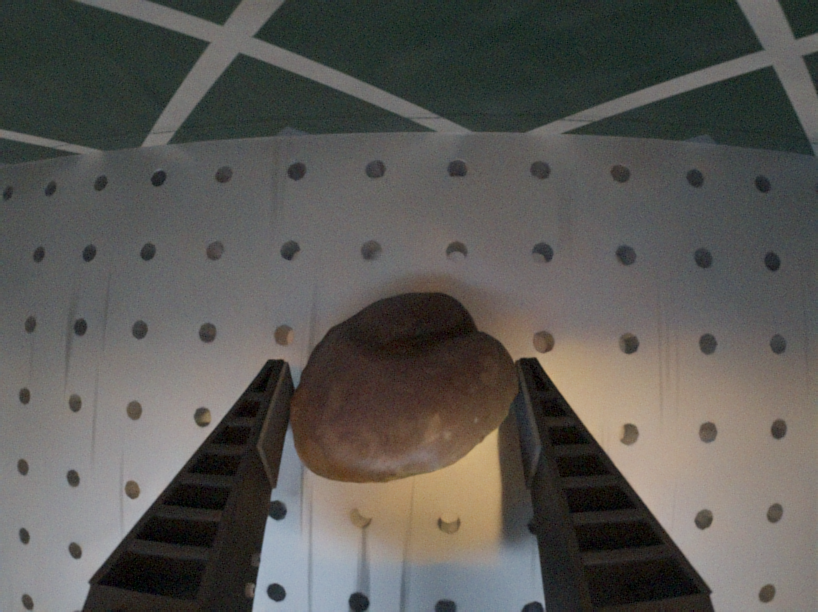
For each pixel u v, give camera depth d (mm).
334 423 106
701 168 147
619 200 148
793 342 136
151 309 158
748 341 138
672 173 148
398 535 140
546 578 89
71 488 152
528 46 111
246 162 162
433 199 154
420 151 157
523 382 114
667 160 149
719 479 133
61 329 160
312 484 145
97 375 156
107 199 166
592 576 78
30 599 151
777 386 135
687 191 147
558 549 82
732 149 147
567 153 152
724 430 135
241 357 152
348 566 140
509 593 135
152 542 78
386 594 138
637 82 121
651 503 134
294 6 100
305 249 155
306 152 160
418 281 151
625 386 140
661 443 137
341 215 156
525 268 148
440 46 114
